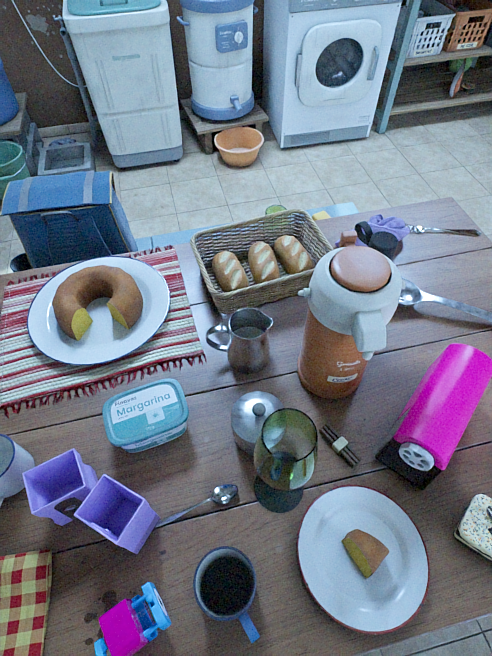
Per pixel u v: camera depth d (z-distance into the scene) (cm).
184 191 240.1
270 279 87.1
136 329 83.4
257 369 77.4
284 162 255.8
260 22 254.5
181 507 64.3
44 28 232.6
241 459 68.6
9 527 63.1
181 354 80.8
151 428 65.4
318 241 91.0
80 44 194.9
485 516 58.8
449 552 60.0
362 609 55.2
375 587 57.2
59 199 105.8
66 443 70.9
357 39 215.5
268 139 272.1
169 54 207.7
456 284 90.8
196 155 262.4
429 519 62.6
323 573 58.1
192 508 63.2
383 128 270.5
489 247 97.7
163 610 51.9
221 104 243.9
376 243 63.7
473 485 65.4
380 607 55.4
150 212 229.2
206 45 219.5
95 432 71.9
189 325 85.0
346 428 71.5
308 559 58.7
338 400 74.7
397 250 97.5
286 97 236.0
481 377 63.0
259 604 56.7
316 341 63.6
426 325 84.3
